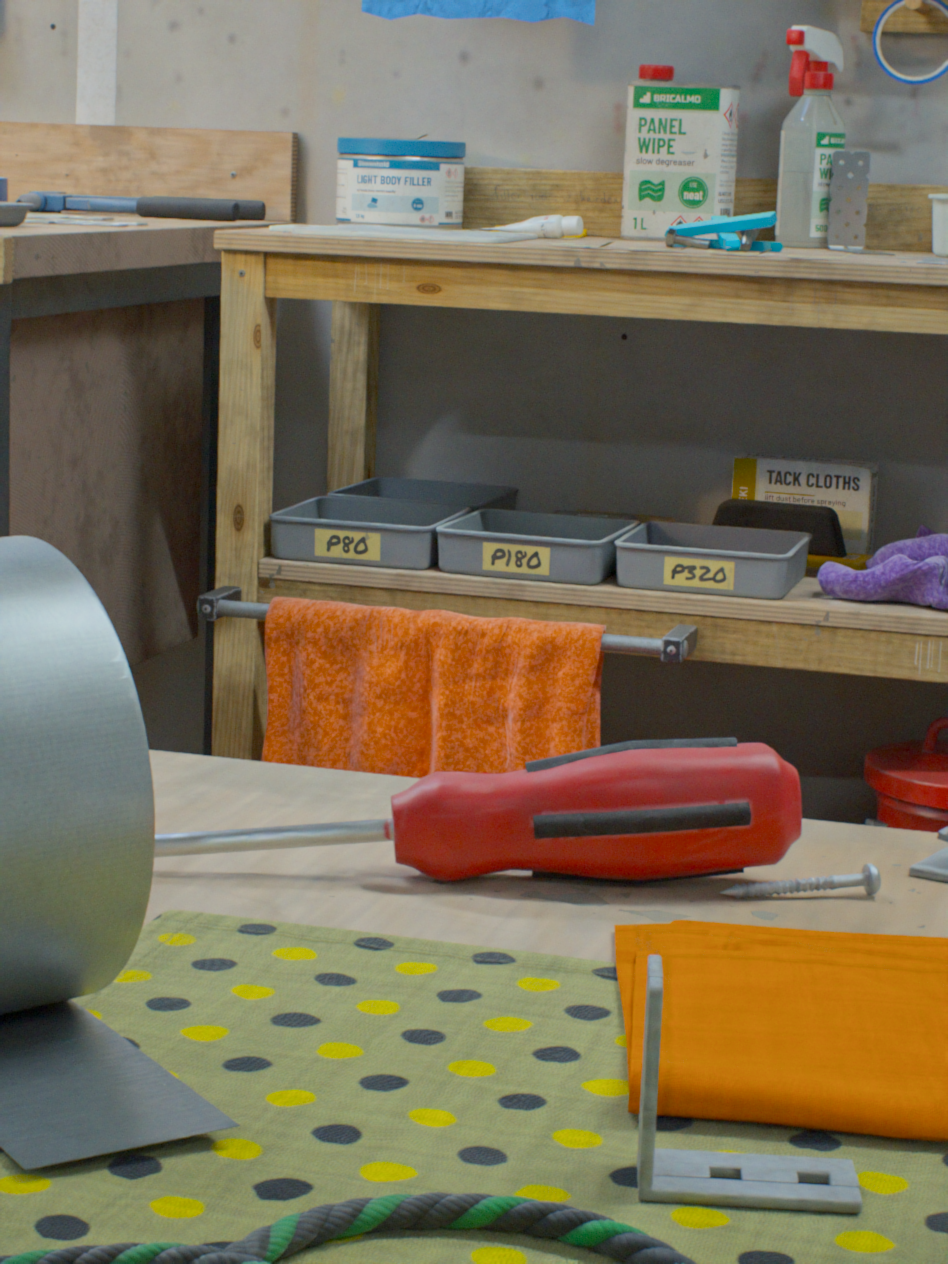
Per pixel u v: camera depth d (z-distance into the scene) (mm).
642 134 2711
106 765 510
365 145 2723
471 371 2897
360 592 2568
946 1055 533
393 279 2505
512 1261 436
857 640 2440
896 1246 448
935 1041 541
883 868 696
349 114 2885
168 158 2931
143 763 515
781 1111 495
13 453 2429
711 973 581
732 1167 474
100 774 509
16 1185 459
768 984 574
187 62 2927
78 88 2967
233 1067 523
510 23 2819
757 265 2390
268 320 2562
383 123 2876
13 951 510
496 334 2882
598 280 2450
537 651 2439
